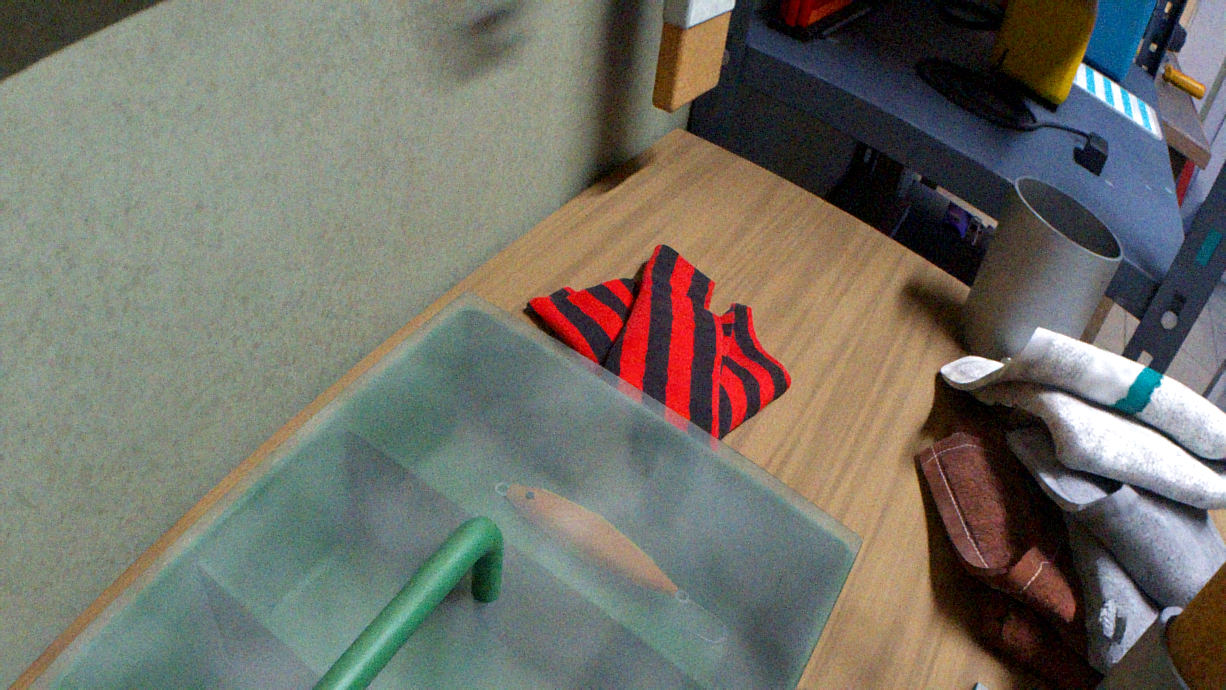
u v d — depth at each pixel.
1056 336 0.322
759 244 0.500
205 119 0.265
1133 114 0.650
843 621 0.340
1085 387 0.323
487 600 0.249
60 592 0.320
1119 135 0.596
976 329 0.445
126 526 0.338
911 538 0.369
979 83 0.570
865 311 0.470
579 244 0.483
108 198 0.249
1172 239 0.472
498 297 0.448
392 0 0.305
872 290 0.485
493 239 0.473
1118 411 0.325
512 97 0.413
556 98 0.448
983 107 0.536
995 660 0.334
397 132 0.355
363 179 0.354
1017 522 0.343
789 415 0.408
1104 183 0.505
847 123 0.528
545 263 0.469
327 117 0.315
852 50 0.570
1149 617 0.280
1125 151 0.570
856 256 0.506
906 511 0.378
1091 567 0.297
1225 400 0.945
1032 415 0.375
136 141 0.246
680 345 0.391
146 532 0.350
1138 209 0.490
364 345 0.422
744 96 0.698
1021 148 0.507
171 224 0.279
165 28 0.230
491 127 0.412
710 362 0.391
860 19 0.634
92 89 0.221
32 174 0.219
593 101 0.484
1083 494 0.310
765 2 0.626
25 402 0.262
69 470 0.295
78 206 0.240
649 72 0.523
